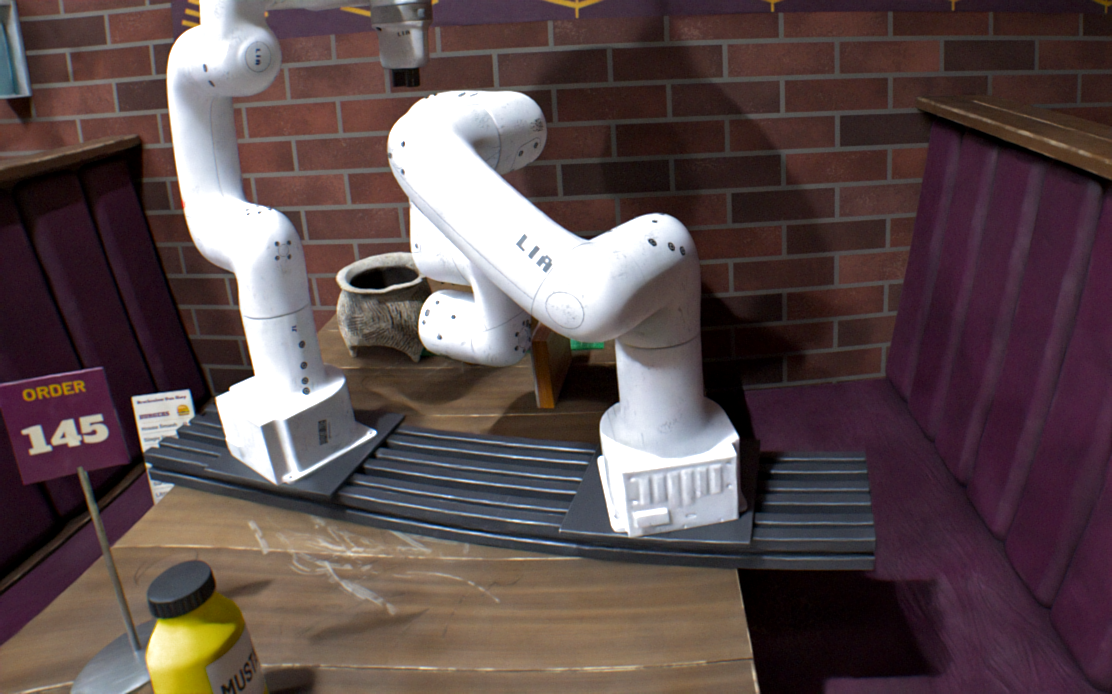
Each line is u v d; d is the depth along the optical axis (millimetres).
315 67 1358
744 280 1543
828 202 1534
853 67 1489
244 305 673
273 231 675
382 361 1058
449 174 571
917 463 1255
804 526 648
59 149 1138
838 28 1471
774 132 1494
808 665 809
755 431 1391
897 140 1528
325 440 704
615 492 633
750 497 681
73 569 887
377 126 1395
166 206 1361
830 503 676
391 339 1026
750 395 1534
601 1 1406
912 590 934
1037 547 895
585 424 902
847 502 676
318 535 645
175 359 1329
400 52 839
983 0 1495
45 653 486
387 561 620
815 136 1505
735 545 614
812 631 869
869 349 1608
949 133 1401
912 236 1529
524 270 548
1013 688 739
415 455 747
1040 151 1007
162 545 600
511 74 1411
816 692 764
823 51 1476
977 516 1088
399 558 627
